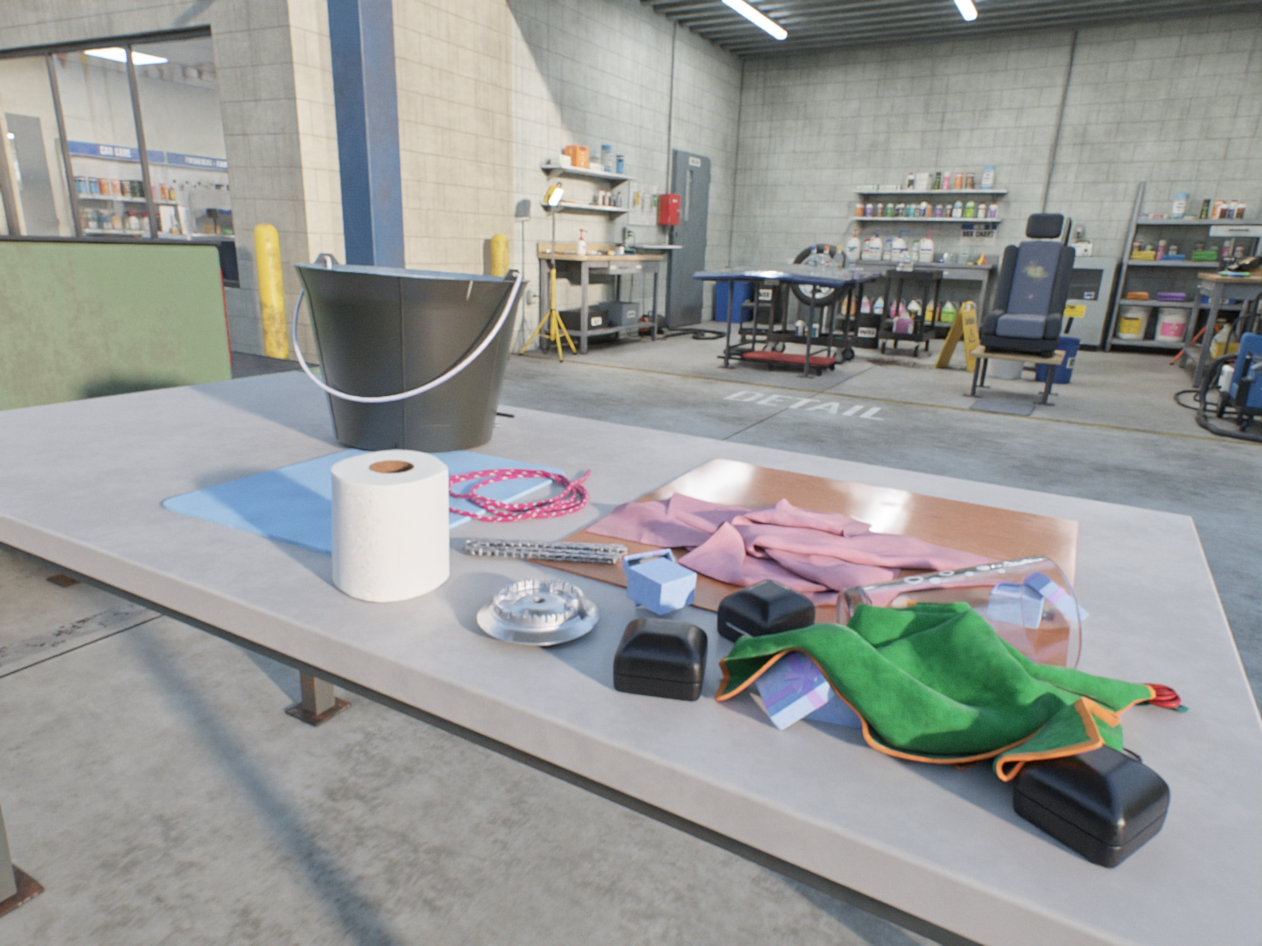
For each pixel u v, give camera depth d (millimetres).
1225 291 6564
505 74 6722
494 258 6728
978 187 9669
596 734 497
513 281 1067
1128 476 3997
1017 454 4354
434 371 1044
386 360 1026
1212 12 8229
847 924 1302
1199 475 4062
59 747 1674
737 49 10273
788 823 439
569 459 1107
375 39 2105
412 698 576
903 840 418
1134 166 8891
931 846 415
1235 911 385
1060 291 6016
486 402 1124
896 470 1112
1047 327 5713
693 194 9969
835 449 4323
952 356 8284
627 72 8326
